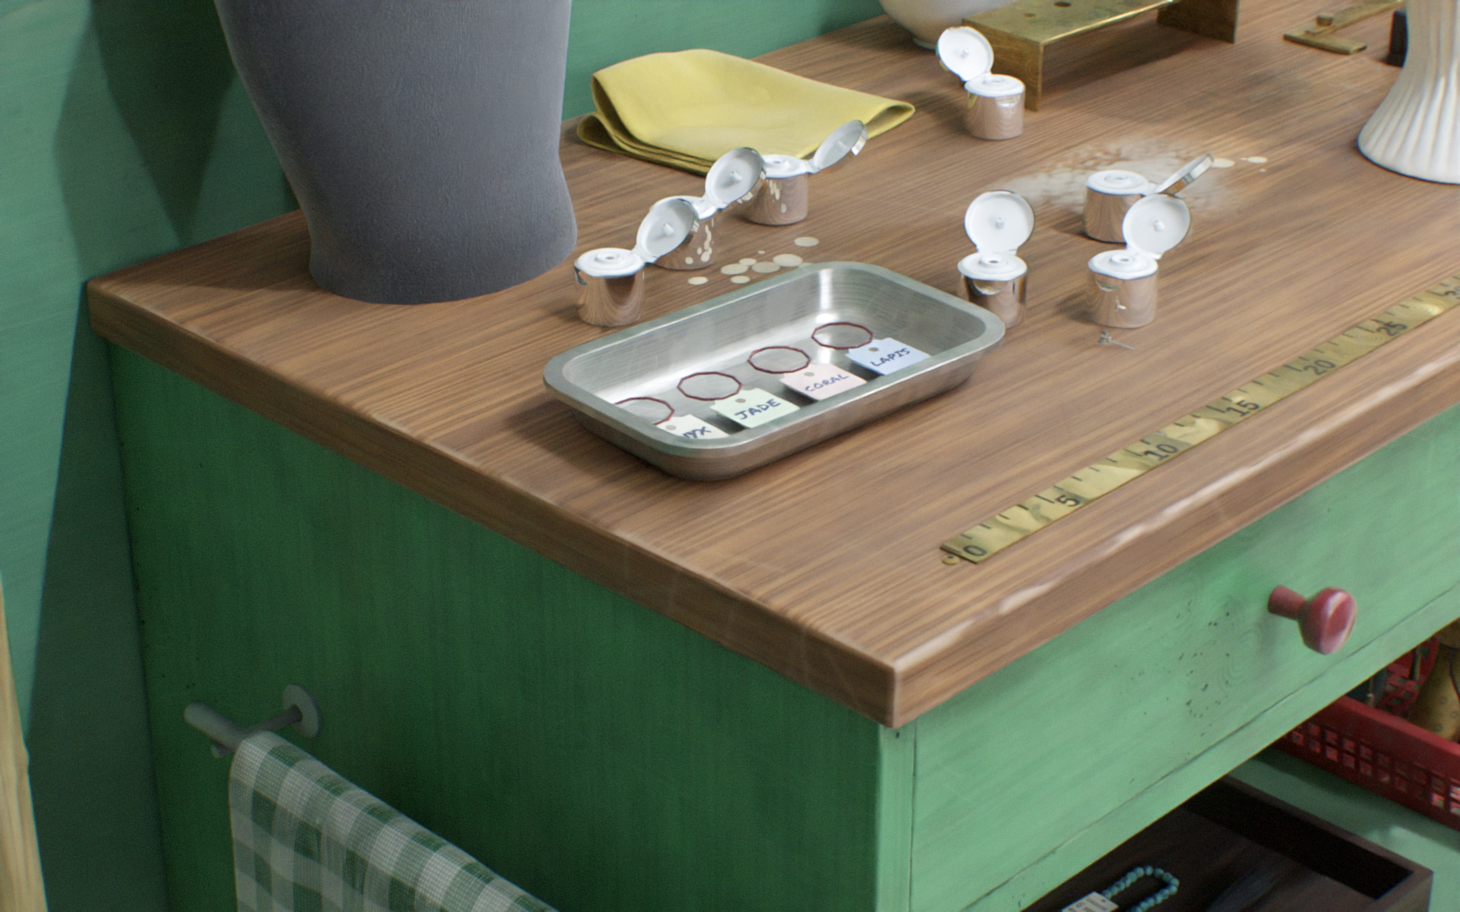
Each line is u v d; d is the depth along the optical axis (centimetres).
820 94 130.0
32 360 113.6
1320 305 111.0
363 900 105.0
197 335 109.2
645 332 103.6
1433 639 171.3
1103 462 98.4
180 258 115.7
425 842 102.8
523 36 113.3
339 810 105.4
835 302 109.2
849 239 117.3
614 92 126.0
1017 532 93.8
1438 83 122.7
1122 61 137.9
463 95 111.0
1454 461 112.8
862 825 91.1
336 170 108.8
